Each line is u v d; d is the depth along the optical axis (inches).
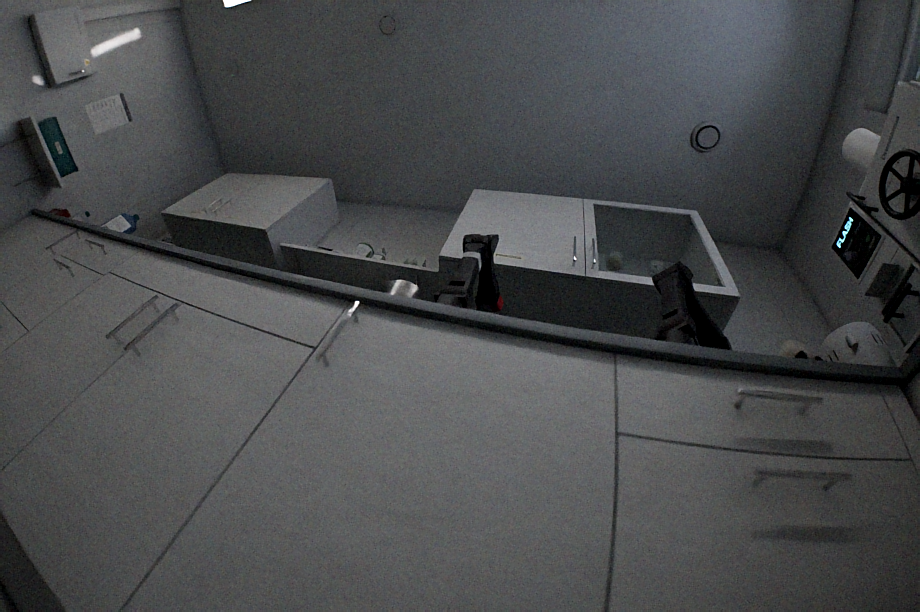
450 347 27.86
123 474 19.63
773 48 50.32
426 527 16.97
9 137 61.28
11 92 59.82
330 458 20.91
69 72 68.60
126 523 16.81
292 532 17.05
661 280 35.46
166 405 24.70
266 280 37.79
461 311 30.04
